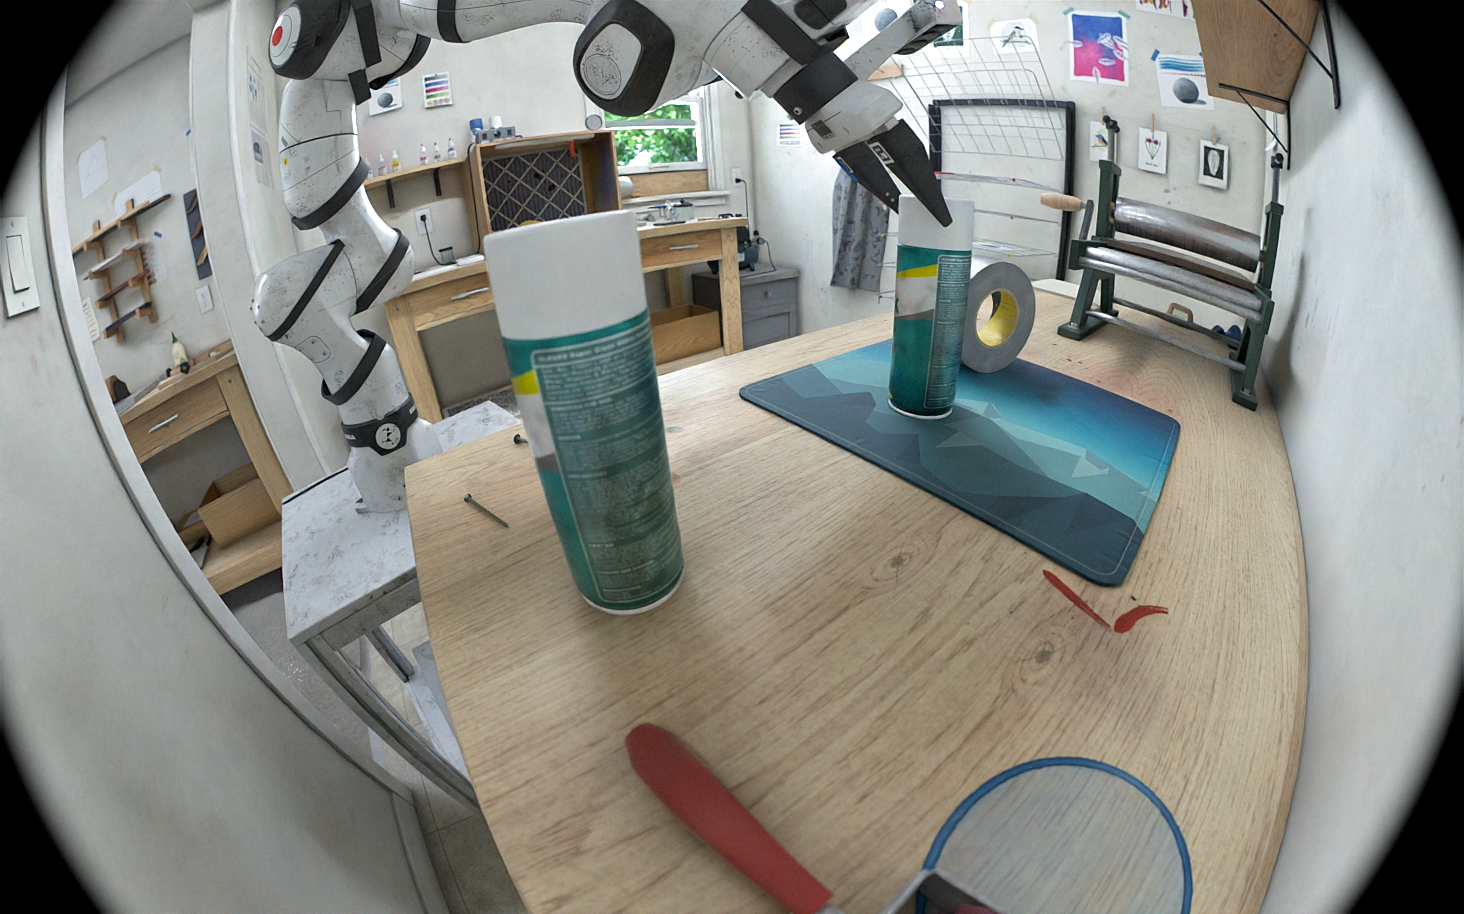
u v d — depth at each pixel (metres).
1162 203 1.018
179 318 1.115
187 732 0.256
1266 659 0.140
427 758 0.572
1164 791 0.113
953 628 0.213
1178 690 0.150
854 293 2.376
